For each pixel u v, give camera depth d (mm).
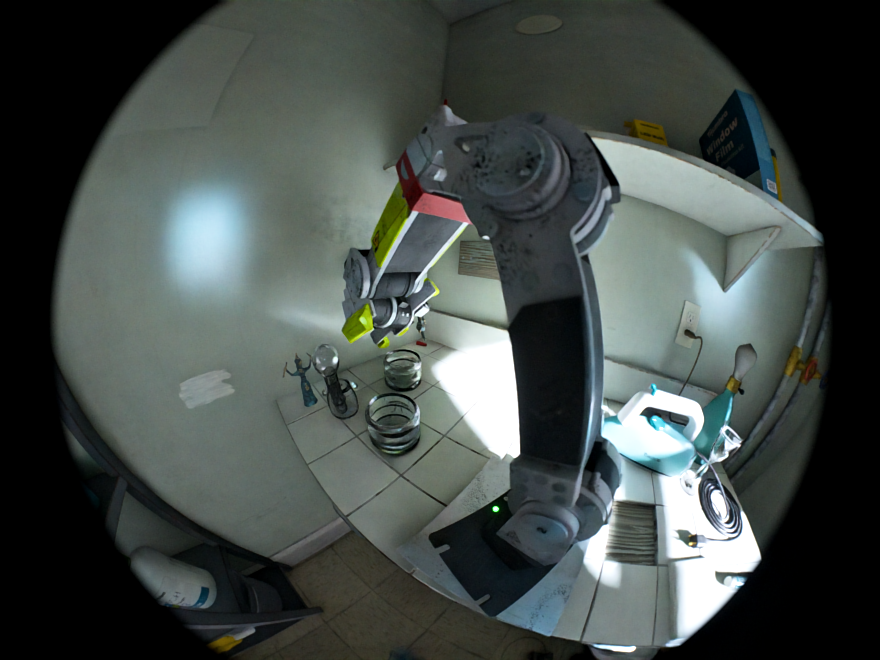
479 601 52
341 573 297
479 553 108
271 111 107
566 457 66
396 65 212
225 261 184
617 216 285
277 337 316
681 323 220
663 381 261
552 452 72
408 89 303
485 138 59
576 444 63
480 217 88
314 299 376
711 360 148
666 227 198
